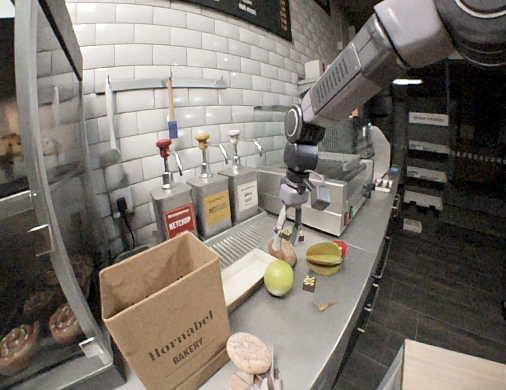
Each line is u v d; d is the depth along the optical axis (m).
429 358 0.177
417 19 0.089
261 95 0.990
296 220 0.374
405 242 1.941
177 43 0.627
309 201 0.642
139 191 0.616
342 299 0.361
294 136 0.289
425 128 1.846
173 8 0.579
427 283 1.260
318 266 0.446
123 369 0.213
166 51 0.603
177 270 0.283
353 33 1.896
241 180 0.683
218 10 0.713
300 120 0.272
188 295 0.198
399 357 0.224
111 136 0.492
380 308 1.231
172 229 0.515
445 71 1.465
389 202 0.794
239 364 0.207
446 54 0.093
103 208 0.522
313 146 0.306
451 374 0.136
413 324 0.976
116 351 0.222
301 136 0.283
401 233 2.104
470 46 0.060
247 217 0.728
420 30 0.090
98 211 0.463
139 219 0.625
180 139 0.710
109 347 0.199
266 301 0.391
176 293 0.185
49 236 0.127
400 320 1.058
